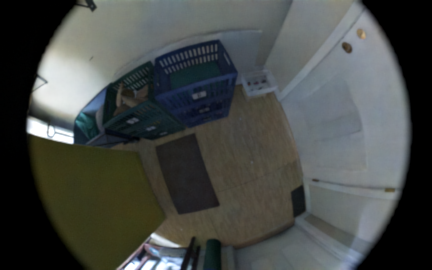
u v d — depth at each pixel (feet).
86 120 2.043
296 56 2.068
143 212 2.119
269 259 1.653
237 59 2.742
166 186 3.146
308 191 2.811
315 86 1.911
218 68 2.171
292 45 1.982
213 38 1.989
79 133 1.936
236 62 2.839
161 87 1.752
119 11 0.540
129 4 0.540
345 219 0.933
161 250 1.889
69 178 0.524
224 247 2.635
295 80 2.478
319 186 2.259
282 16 1.520
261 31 2.104
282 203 3.012
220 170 3.270
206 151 3.379
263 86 3.090
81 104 1.687
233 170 3.270
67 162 0.588
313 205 2.509
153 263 1.567
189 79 2.055
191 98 1.990
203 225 2.888
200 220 2.928
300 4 0.858
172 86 2.054
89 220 0.526
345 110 1.257
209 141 3.437
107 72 1.627
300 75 2.215
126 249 0.813
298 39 1.680
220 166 3.293
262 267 1.409
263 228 2.828
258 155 3.353
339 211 1.270
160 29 1.448
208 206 3.023
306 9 0.847
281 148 3.390
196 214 2.974
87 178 0.995
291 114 3.247
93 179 1.149
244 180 3.207
